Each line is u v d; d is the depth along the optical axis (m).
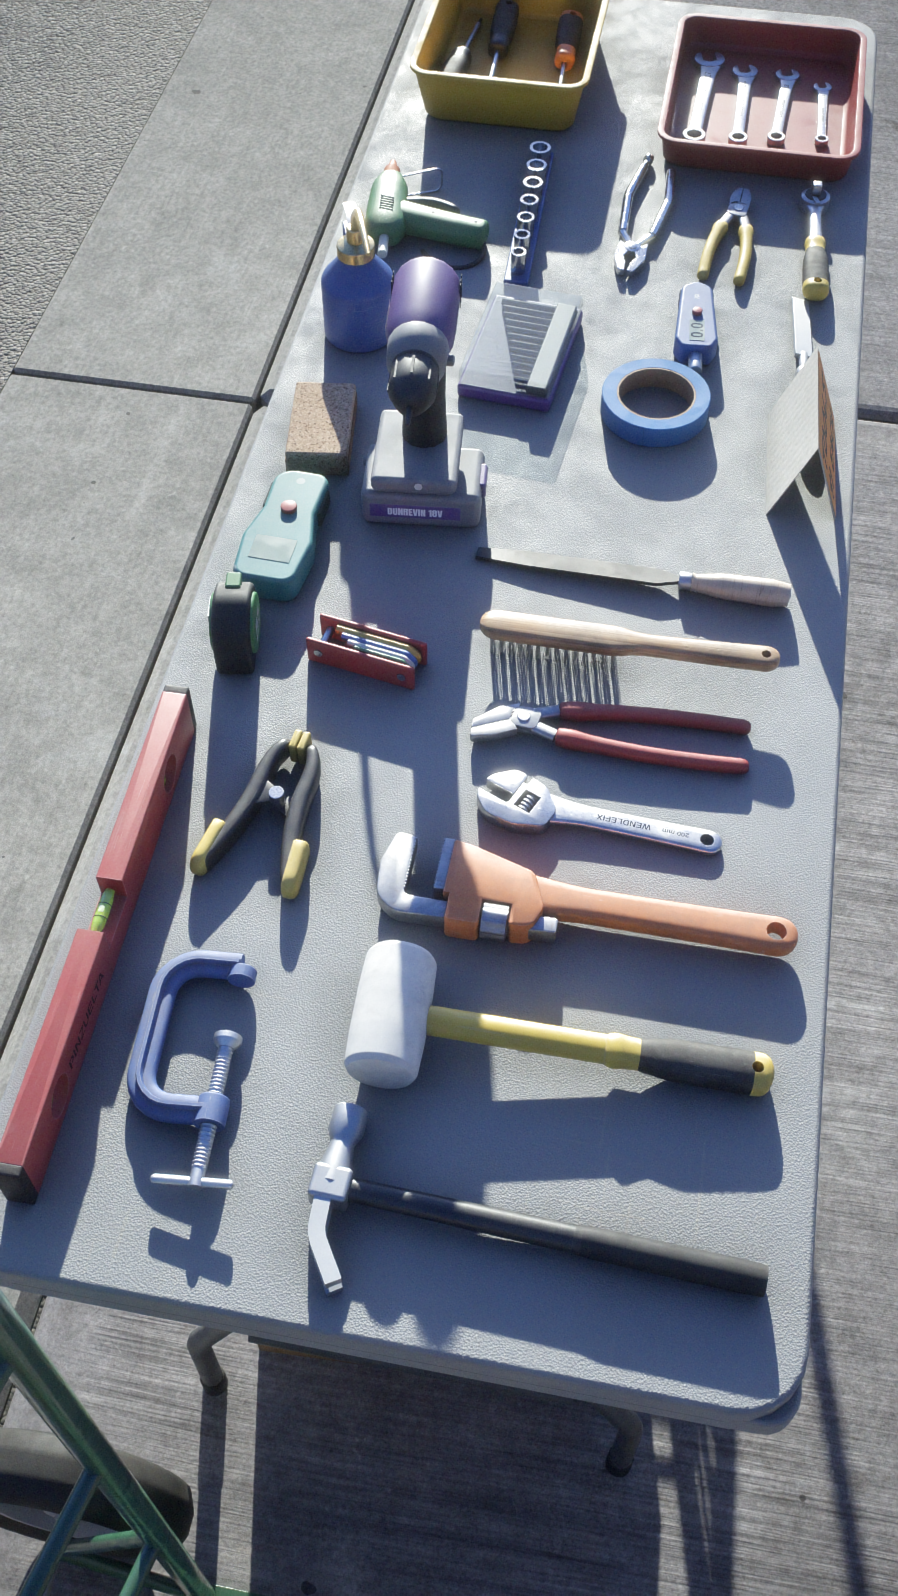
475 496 1.491
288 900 1.273
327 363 1.669
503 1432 1.735
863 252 1.781
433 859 1.296
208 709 1.391
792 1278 1.090
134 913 1.266
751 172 1.866
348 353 1.678
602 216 1.822
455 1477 1.708
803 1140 1.150
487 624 1.402
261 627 1.448
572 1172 1.136
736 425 1.609
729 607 1.461
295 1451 1.724
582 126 1.932
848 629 2.432
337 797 1.334
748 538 1.514
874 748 2.295
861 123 1.863
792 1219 1.115
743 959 1.240
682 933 1.231
